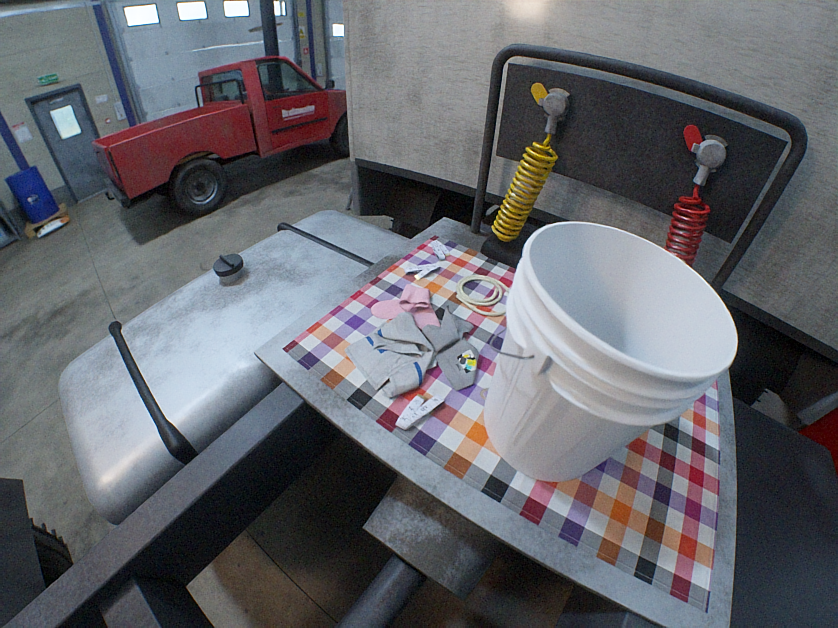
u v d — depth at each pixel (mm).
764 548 422
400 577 576
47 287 2418
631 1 510
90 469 477
